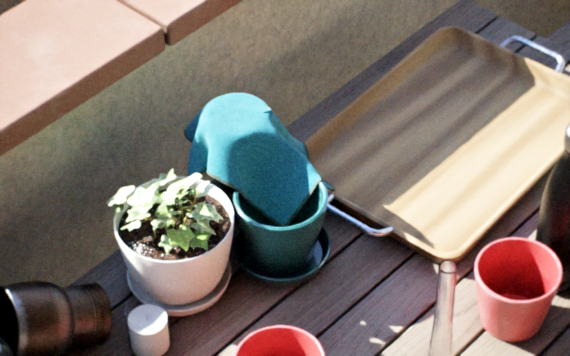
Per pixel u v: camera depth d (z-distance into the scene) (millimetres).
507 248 1721
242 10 1948
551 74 2051
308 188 1775
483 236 1834
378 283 1798
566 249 1711
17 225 1800
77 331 1658
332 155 1961
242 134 1756
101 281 1800
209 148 1763
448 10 2210
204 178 2081
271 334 1621
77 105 1756
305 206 1808
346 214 1830
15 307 1601
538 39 2154
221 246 1688
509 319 1672
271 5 1995
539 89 2060
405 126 2004
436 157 1956
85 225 1912
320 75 2191
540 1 2676
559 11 2766
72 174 1836
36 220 1825
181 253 1692
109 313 1680
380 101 2042
